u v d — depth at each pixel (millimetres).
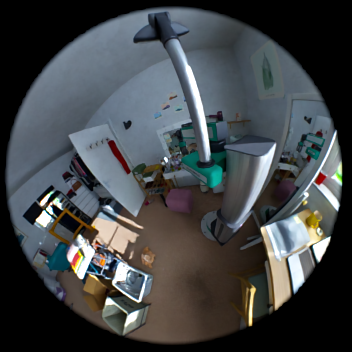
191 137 569
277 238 237
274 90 272
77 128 1142
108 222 1798
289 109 191
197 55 490
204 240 979
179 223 1328
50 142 653
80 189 1947
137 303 334
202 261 761
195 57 518
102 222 1850
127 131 1392
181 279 634
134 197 1803
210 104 945
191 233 1126
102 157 1186
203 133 267
